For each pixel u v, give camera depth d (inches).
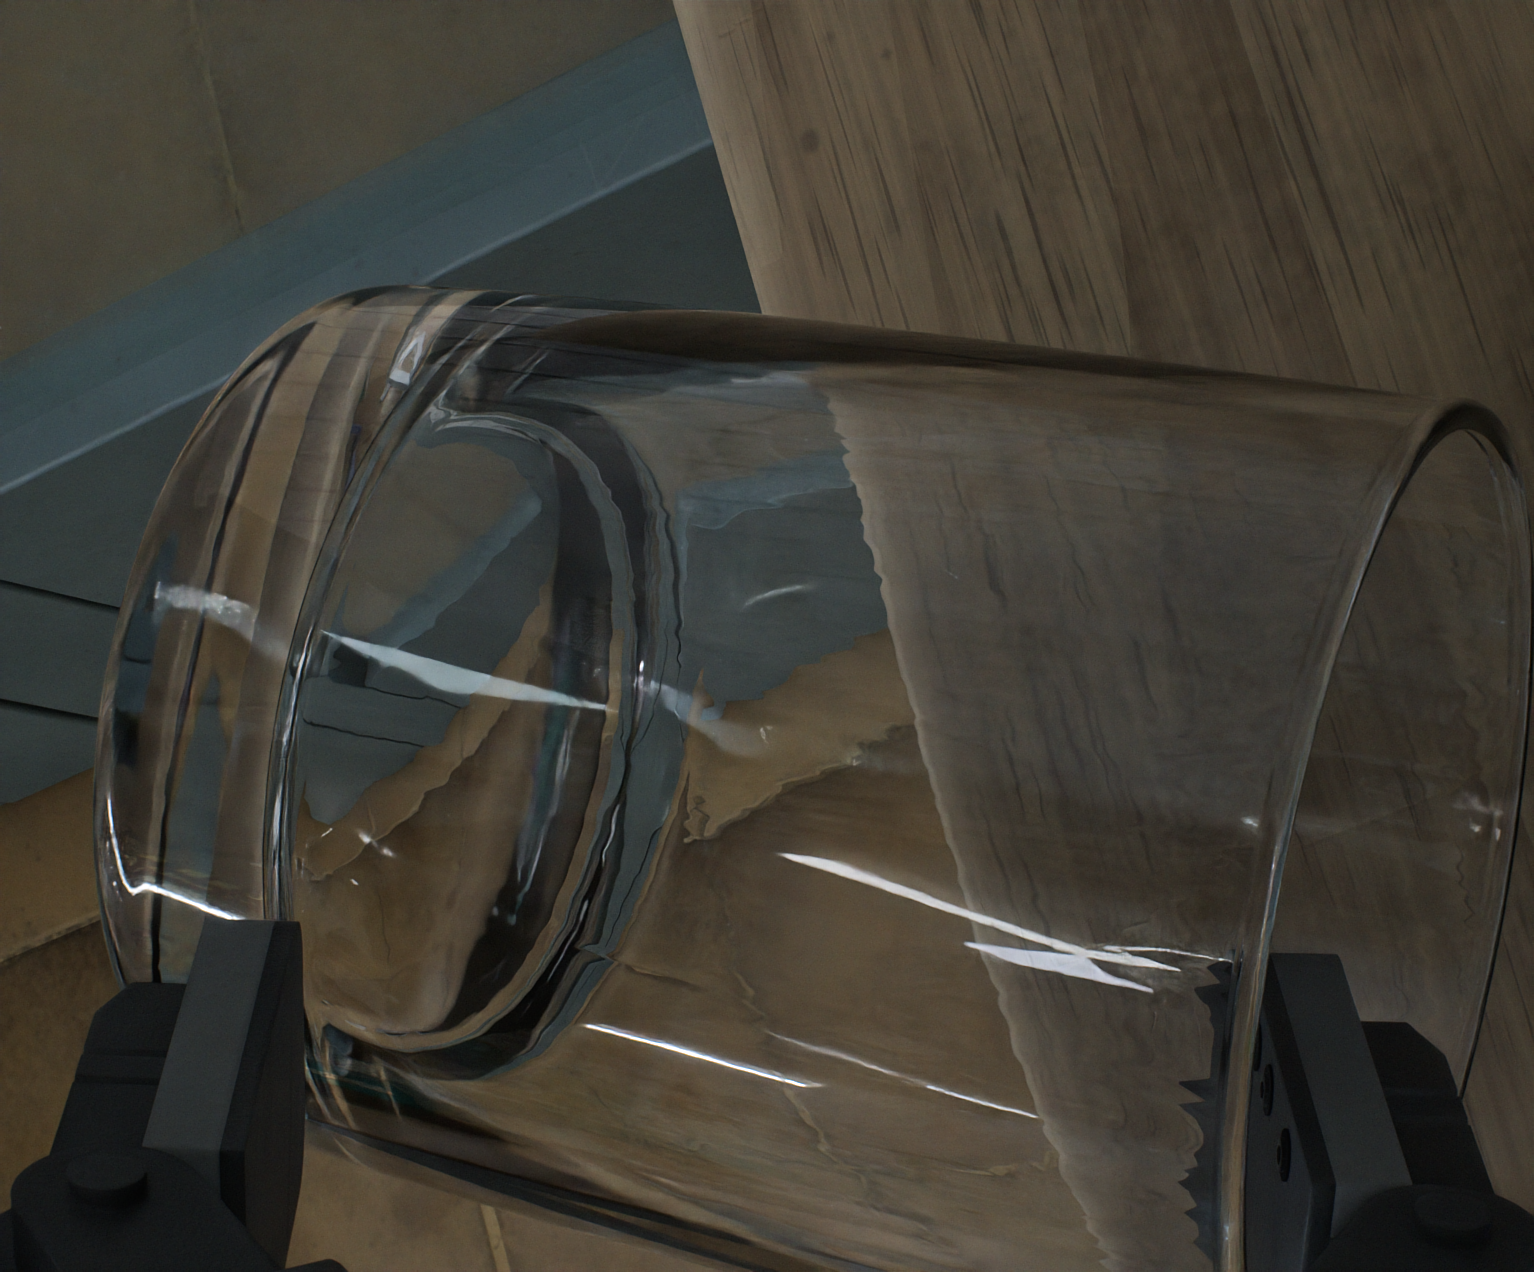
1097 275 14.69
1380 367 14.09
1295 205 14.34
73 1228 9.09
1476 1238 9.27
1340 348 14.18
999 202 14.93
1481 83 14.05
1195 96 14.59
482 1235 49.33
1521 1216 9.43
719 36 15.63
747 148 15.50
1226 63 14.55
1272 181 14.40
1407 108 14.18
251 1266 8.97
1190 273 14.50
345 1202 50.39
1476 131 14.04
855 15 15.35
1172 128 14.62
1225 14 14.58
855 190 15.23
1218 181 14.50
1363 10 14.31
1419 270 14.07
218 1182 9.60
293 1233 50.71
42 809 53.66
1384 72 14.24
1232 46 14.55
